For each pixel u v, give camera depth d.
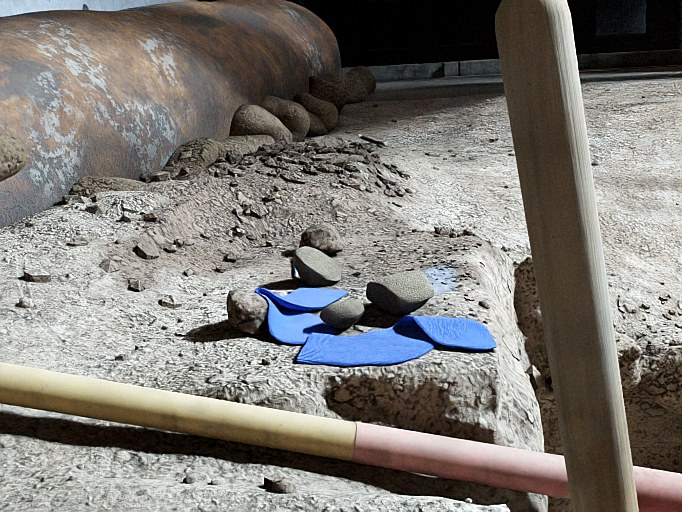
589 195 0.370
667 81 2.669
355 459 0.648
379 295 0.879
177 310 0.943
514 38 0.360
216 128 1.901
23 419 0.647
